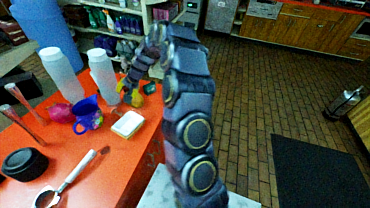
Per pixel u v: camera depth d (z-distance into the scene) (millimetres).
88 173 585
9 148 624
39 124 709
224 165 1556
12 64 701
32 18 1750
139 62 467
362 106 1884
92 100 691
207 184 206
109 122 749
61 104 688
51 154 621
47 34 1898
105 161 621
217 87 2397
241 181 1463
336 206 1380
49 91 950
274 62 3092
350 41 3074
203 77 221
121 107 820
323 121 2091
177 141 192
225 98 2240
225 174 1495
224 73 2677
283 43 3408
